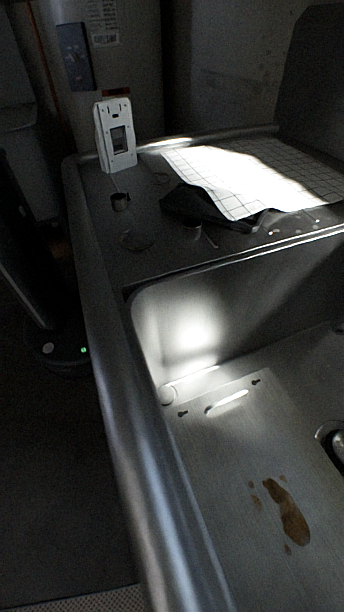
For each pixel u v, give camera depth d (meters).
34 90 1.312
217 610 0.125
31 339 1.015
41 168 1.138
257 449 0.426
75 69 0.948
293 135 0.614
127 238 0.356
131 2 0.825
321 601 0.298
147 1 0.858
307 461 0.407
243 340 0.508
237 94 0.826
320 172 0.474
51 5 0.823
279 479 0.394
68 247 1.614
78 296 1.158
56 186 1.354
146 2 0.858
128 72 0.974
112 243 0.351
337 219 0.367
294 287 0.419
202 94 1.030
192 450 0.431
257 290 0.382
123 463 0.162
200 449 0.431
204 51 0.915
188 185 0.426
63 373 1.003
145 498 0.147
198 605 0.118
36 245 0.840
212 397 0.491
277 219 0.372
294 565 0.324
